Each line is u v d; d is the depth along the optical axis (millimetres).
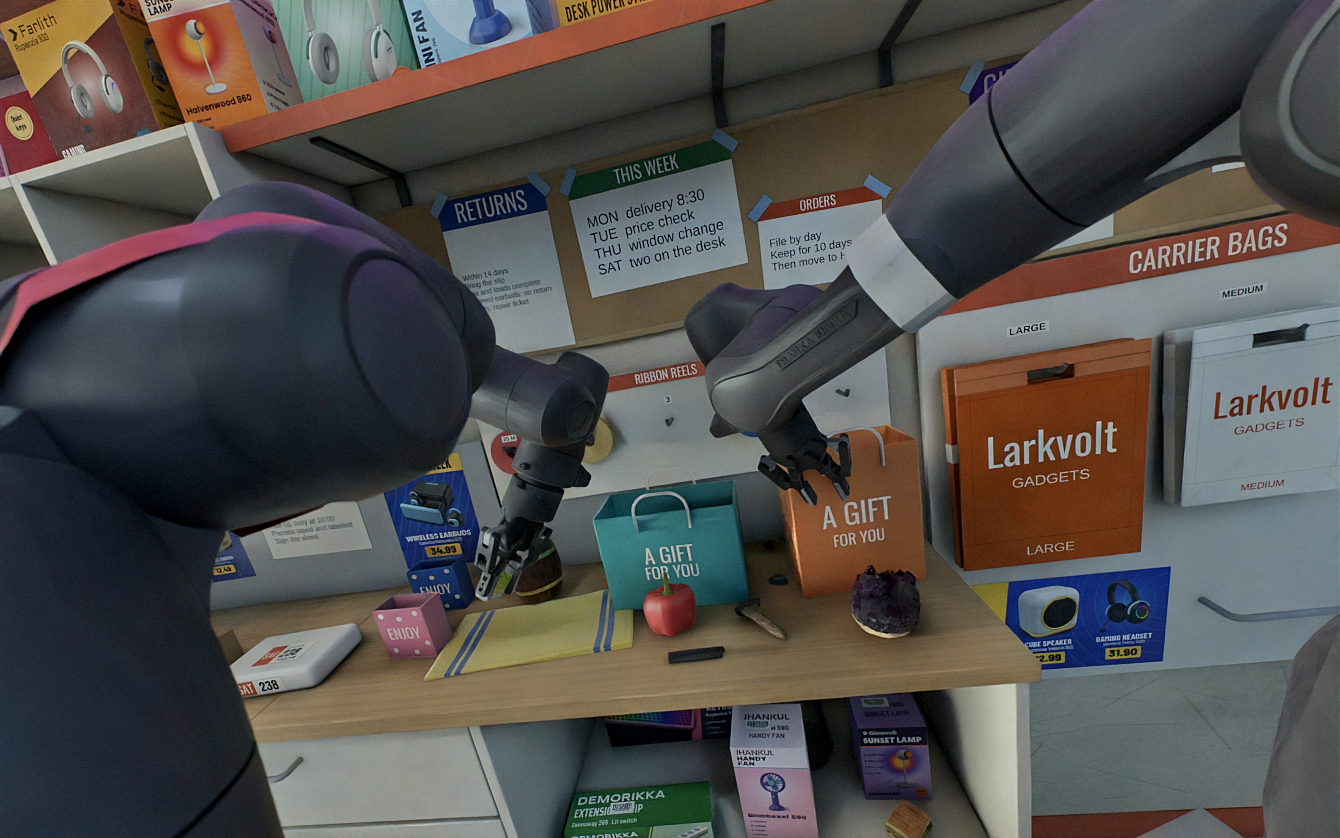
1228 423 792
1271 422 785
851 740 974
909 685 601
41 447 136
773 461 688
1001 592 972
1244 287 792
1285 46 166
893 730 809
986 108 287
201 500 159
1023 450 835
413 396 167
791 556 837
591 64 656
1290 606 923
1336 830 201
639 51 647
